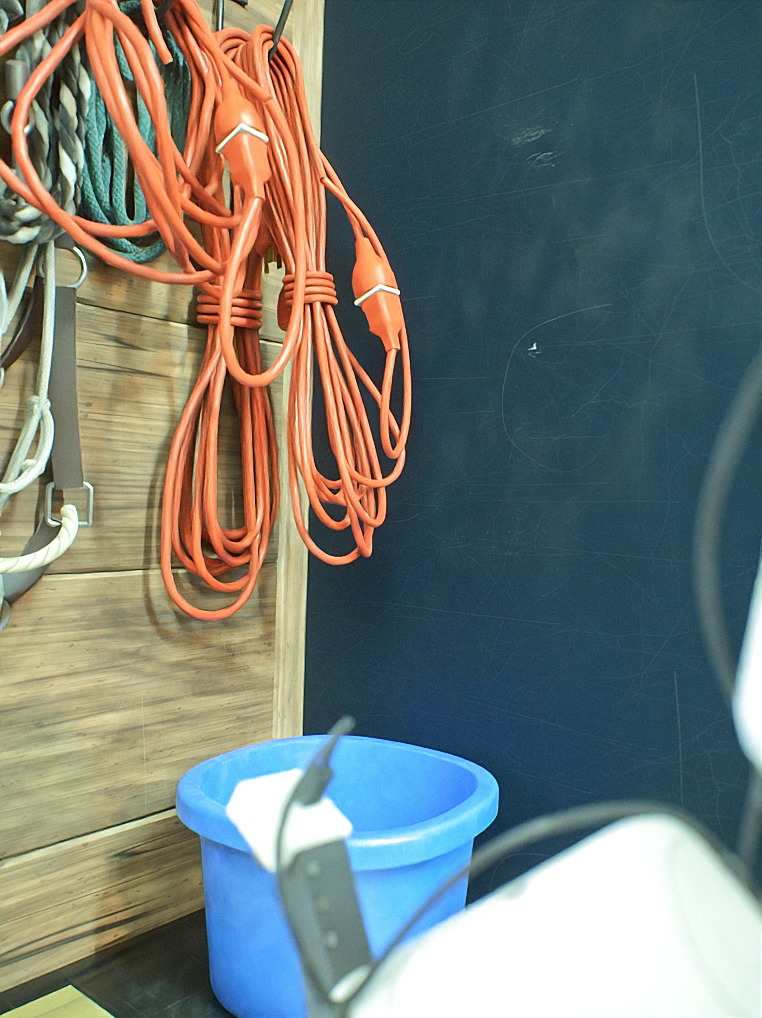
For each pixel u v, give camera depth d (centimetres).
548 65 81.9
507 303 84.5
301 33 99.0
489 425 85.7
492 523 85.3
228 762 83.0
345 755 90.6
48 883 78.9
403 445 84.7
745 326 69.9
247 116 69.4
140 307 84.4
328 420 79.2
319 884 33.9
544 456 81.6
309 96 100.2
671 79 74.2
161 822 87.9
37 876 78.1
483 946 26.6
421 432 91.1
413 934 69.3
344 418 82.1
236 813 35.7
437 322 90.0
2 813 75.6
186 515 87.0
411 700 91.5
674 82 74.0
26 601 76.7
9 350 72.7
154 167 65.5
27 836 77.4
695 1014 21.9
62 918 80.1
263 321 96.1
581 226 79.5
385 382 79.9
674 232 73.8
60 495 78.7
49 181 69.5
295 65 86.5
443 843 67.8
